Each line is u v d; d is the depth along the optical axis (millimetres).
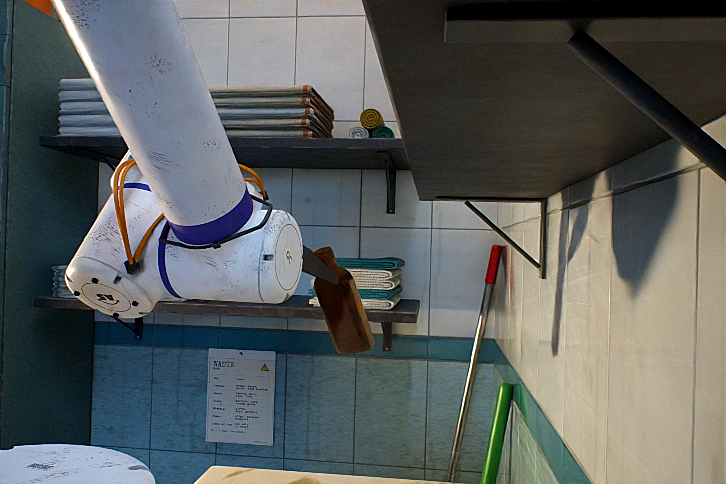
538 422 999
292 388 1807
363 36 1795
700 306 408
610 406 604
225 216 603
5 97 1467
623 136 449
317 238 1803
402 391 1769
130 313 703
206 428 1822
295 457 1803
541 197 956
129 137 538
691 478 417
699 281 410
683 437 429
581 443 715
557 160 573
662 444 467
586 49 223
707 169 403
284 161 1666
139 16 468
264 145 1443
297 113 1484
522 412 1175
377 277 1446
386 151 1440
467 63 285
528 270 1148
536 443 1025
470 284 1750
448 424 1752
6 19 1467
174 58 503
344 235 1794
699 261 411
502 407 1312
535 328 1053
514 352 1310
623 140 464
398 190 1777
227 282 640
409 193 1773
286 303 1527
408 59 281
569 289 801
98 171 1876
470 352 1747
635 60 274
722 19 211
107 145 1489
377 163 1654
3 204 1470
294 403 1805
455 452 1618
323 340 1797
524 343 1173
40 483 344
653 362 491
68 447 405
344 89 1799
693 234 422
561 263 854
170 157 544
